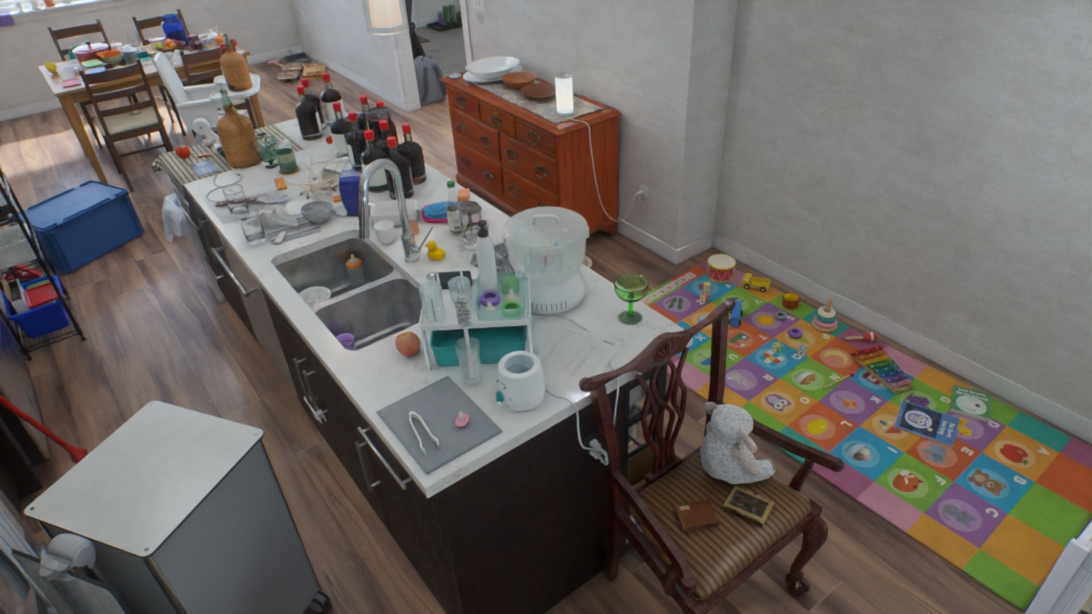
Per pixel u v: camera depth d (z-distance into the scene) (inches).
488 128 180.02
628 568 104.72
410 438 77.59
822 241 149.46
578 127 158.17
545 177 167.46
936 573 102.09
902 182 130.00
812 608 98.54
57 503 74.83
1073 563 66.75
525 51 186.75
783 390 133.45
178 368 146.25
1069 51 101.85
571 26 167.96
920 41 117.83
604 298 97.83
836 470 87.15
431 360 88.56
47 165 233.58
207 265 151.11
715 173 164.41
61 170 229.85
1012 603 97.70
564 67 176.13
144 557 69.22
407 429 78.71
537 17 177.06
